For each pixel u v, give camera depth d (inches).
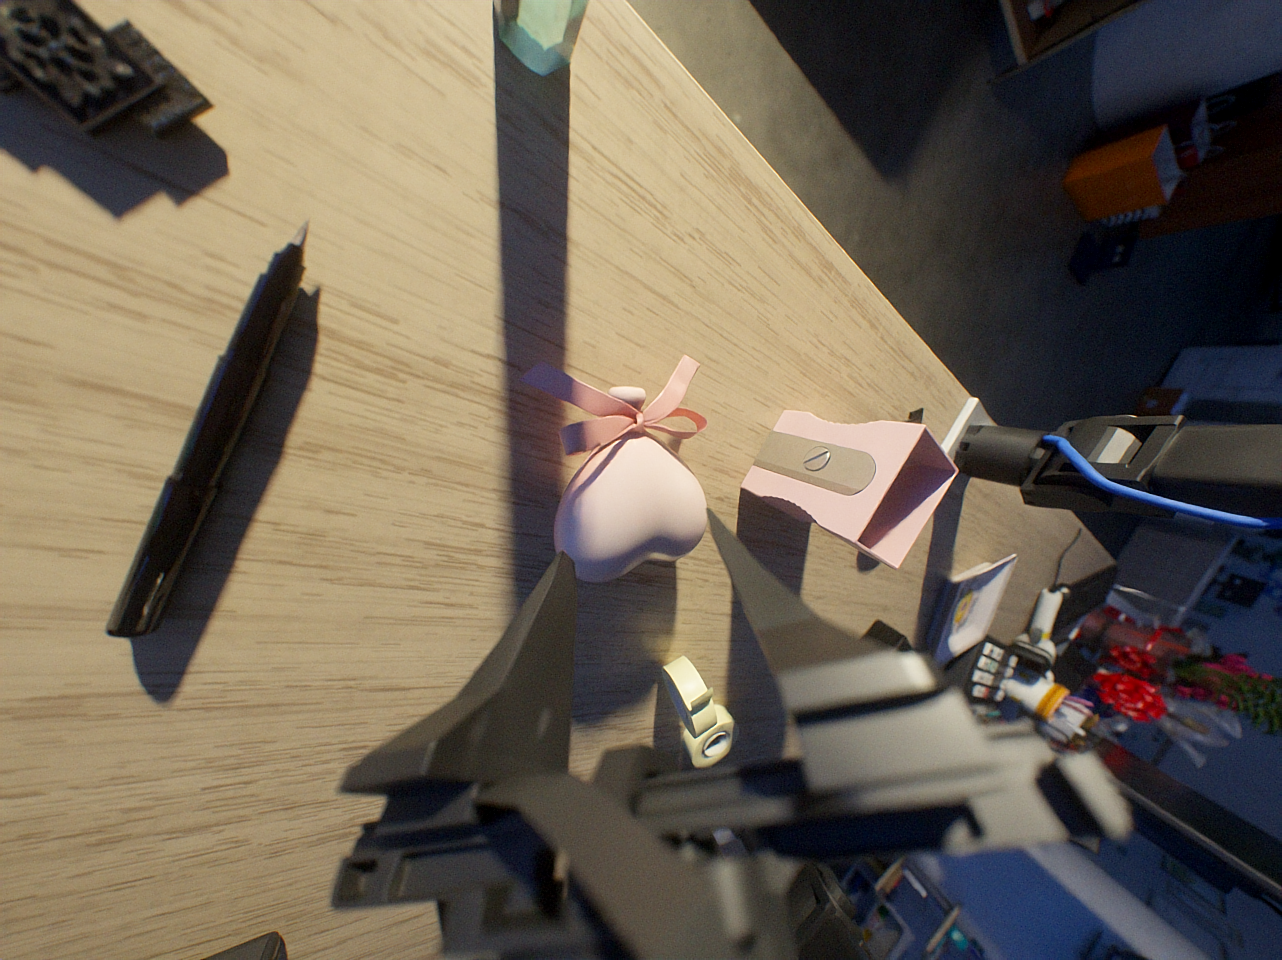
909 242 61.21
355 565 6.70
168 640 5.82
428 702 8.23
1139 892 166.52
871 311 10.81
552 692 4.74
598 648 10.06
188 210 4.59
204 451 4.99
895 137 53.10
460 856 3.46
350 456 6.15
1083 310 100.47
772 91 42.91
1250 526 8.69
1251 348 141.04
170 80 4.12
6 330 4.27
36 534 4.85
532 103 5.79
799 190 48.65
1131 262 105.04
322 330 5.50
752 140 43.65
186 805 6.67
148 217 4.47
